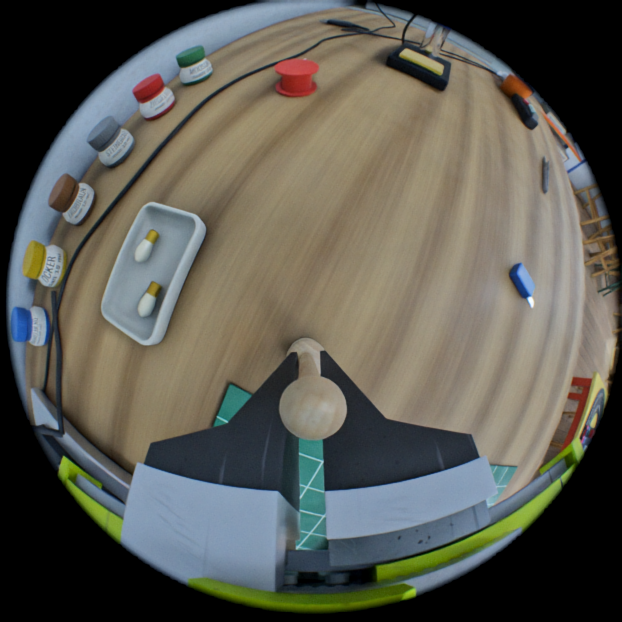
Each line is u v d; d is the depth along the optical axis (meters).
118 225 0.146
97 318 0.138
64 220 0.142
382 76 0.183
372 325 0.150
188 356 0.141
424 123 0.175
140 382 0.136
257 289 0.148
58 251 0.124
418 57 0.161
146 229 0.144
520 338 0.158
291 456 0.059
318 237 0.154
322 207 0.157
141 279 0.141
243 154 0.158
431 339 0.152
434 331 0.153
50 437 0.092
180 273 0.133
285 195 0.156
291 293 0.149
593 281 1.137
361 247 0.155
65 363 0.129
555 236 0.177
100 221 0.142
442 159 0.170
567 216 0.187
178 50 0.136
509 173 0.179
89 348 0.134
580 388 0.962
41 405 0.100
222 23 0.138
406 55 0.159
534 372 0.156
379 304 0.152
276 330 0.147
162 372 0.139
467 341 0.154
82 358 0.133
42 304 0.131
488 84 0.216
